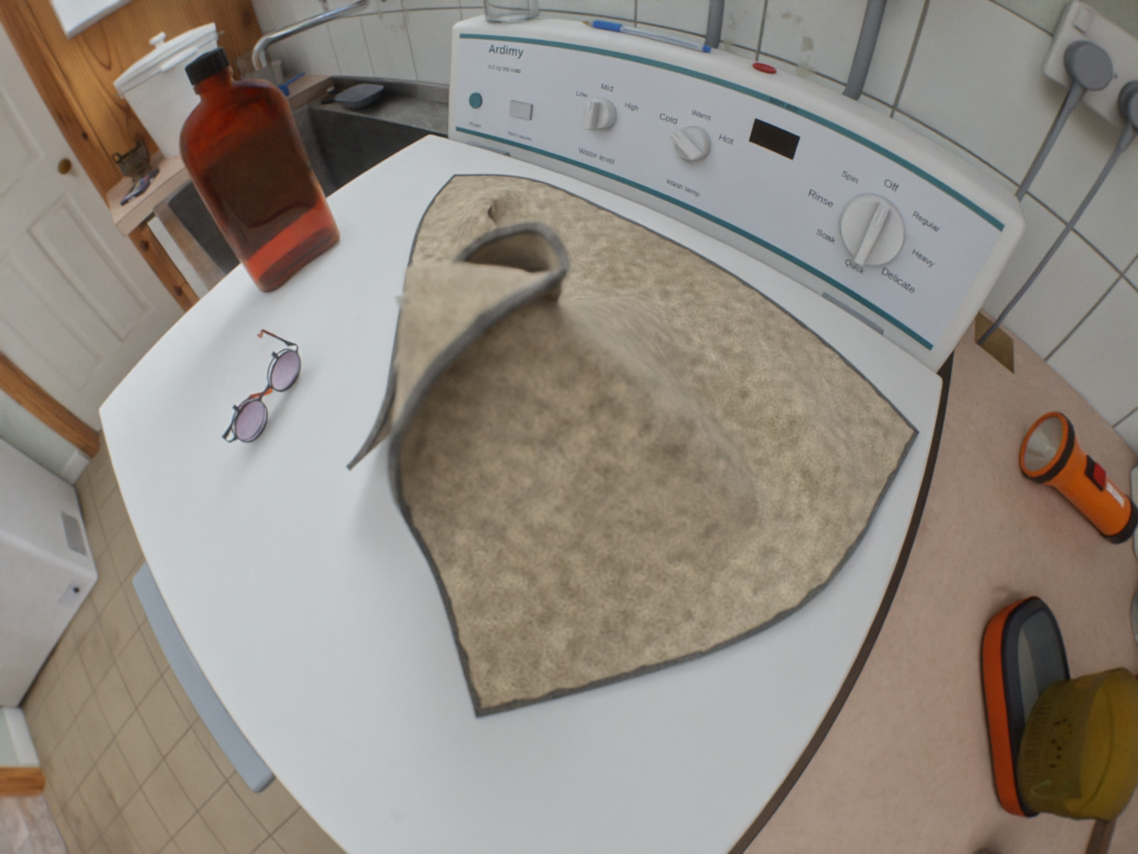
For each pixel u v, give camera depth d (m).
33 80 0.533
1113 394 0.243
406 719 0.189
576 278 0.326
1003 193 0.204
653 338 0.264
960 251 0.237
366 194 0.420
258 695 0.190
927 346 0.294
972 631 0.200
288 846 0.699
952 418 0.287
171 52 0.516
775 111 0.279
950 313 0.266
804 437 0.238
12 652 0.695
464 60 0.422
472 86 0.440
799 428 0.241
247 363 0.313
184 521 0.246
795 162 0.295
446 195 0.397
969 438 0.276
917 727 0.177
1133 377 0.211
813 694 0.180
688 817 0.155
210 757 0.814
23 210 0.749
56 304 1.032
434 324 0.138
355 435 0.274
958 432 0.280
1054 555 0.210
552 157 0.440
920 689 0.190
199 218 0.740
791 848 0.153
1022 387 0.296
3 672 0.651
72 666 0.883
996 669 0.166
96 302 1.200
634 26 0.410
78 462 1.292
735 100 0.294
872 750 0.177
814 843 0.151
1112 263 0.189
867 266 0.301
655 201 0.400
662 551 0.218
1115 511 0.178
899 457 0.240
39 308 0.967
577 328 0.173
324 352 0.311
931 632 0.208
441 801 0.165
